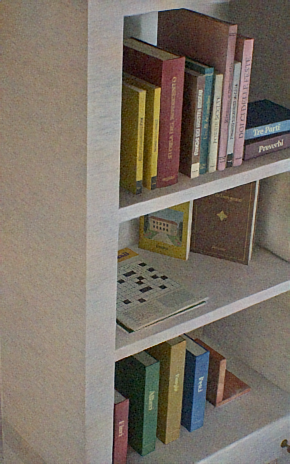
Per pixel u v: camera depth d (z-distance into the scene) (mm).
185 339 1759
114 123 1369
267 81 1820
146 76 1474
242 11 1827
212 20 1520
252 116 1727
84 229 1424
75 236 1453
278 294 1964
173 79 1452
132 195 1502
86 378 1558
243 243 1866
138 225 1943
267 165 1647
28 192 1548
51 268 1552
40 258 1577
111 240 1464
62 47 1336
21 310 1698
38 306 1634
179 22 1592
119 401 1714
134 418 1801
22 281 1661
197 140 1549
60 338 1594
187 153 1567
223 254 1899
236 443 1869
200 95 1511
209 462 1830
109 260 1479
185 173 1587
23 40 1425
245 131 1661
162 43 1647
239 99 1574
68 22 1305
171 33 1618
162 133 1488
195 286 1798
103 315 1522
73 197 1426
